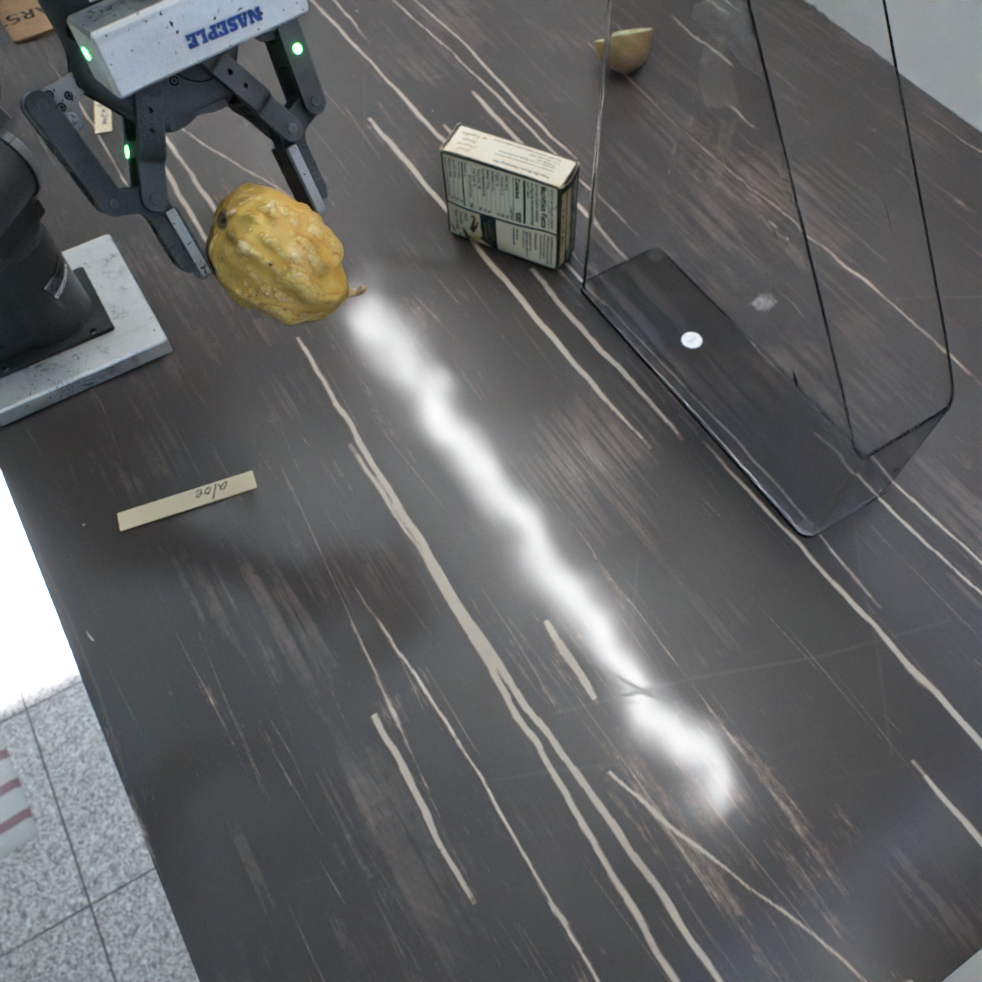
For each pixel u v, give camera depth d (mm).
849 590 583
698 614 576
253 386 674
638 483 626
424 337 696
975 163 790
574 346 690
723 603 579
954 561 593
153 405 666
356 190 782
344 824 513
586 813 514
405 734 539
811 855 501
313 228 432
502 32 897
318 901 492
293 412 661
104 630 575
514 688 552
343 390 671
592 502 619
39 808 1204
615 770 526
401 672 558
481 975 473
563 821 512
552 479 629
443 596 584
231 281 441
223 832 511
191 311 713
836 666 557
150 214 420
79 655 567
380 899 492
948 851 501
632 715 543
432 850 505
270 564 598
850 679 553
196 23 334
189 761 532
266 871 500
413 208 770
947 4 781
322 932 484
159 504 620
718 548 600
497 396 667
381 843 507
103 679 559
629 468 633
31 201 611
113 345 675
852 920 484
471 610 579
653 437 646
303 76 433
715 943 479
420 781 524
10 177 578
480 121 828
